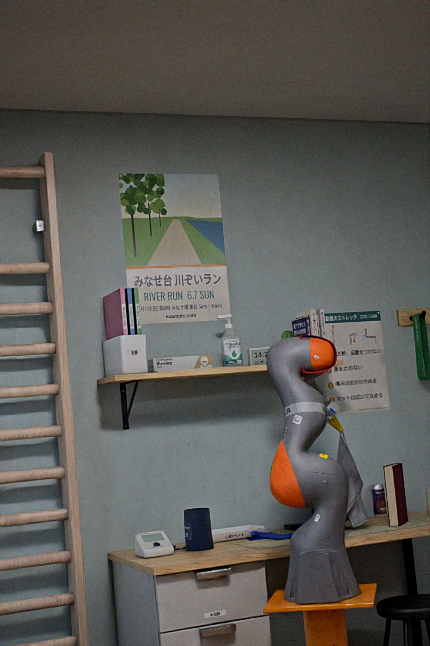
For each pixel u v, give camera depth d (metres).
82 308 3.815
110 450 3.788
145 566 3.305
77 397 3.766
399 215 4.386
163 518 3.831
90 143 3.907
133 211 3.937
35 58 3.310
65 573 3.670
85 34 3.146
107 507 3.757
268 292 4.109
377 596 4.122
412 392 4.301
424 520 3.849
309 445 3.244
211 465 3.928
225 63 3.513
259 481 3.993
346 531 3.722
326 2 3.062
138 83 3.641
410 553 4.138
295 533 3.162
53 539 3.669
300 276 4.172
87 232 3.859
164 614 3.245
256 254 4.110
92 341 3.813
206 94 3.831
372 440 4.202
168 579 3.264
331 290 4.217
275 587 3.963
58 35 3.135
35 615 3.613
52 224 3.668
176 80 3.644
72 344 3.784
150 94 3.774
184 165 4.041
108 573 3.728
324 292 4.204
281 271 4.142
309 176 4.245
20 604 3.502
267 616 3.373
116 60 3.393
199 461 3.912
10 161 3.782
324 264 4.220
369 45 3.461
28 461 3.671
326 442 4.123
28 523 3.553
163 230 3.973
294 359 3.299
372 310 4.278
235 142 4.137
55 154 3.850
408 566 4.130
